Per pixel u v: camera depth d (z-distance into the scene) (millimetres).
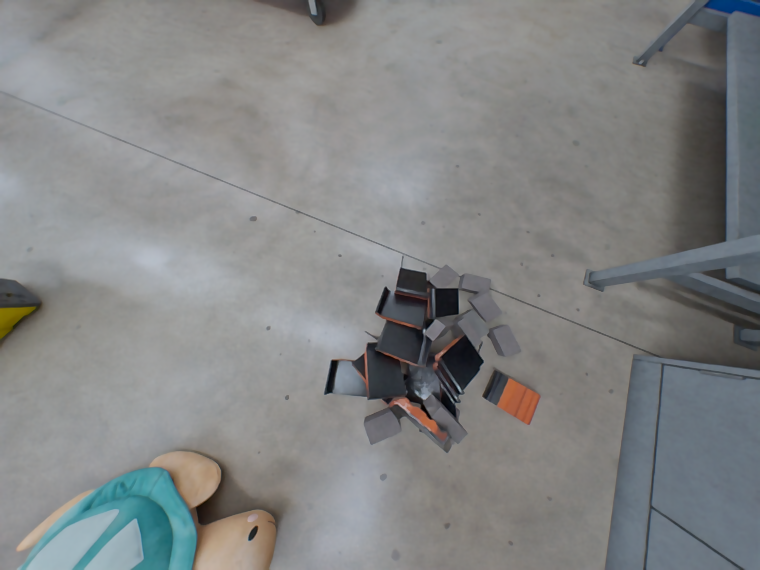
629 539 479
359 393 547
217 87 903
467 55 1026
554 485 537
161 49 960
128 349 593
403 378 543
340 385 552
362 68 971
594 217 778
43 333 598
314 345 614
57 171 754
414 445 551
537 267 711
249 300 645
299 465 530
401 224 741
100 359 584
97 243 681
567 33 1108
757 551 348
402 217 749
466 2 1159
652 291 701
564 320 662
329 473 527
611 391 606
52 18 996
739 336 663
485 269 703
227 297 645
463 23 1101
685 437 472
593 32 1119
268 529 439
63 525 405
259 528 430
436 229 740
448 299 603
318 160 809
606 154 871
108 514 398
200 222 716
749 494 376
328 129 857
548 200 793
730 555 367
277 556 480
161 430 541
